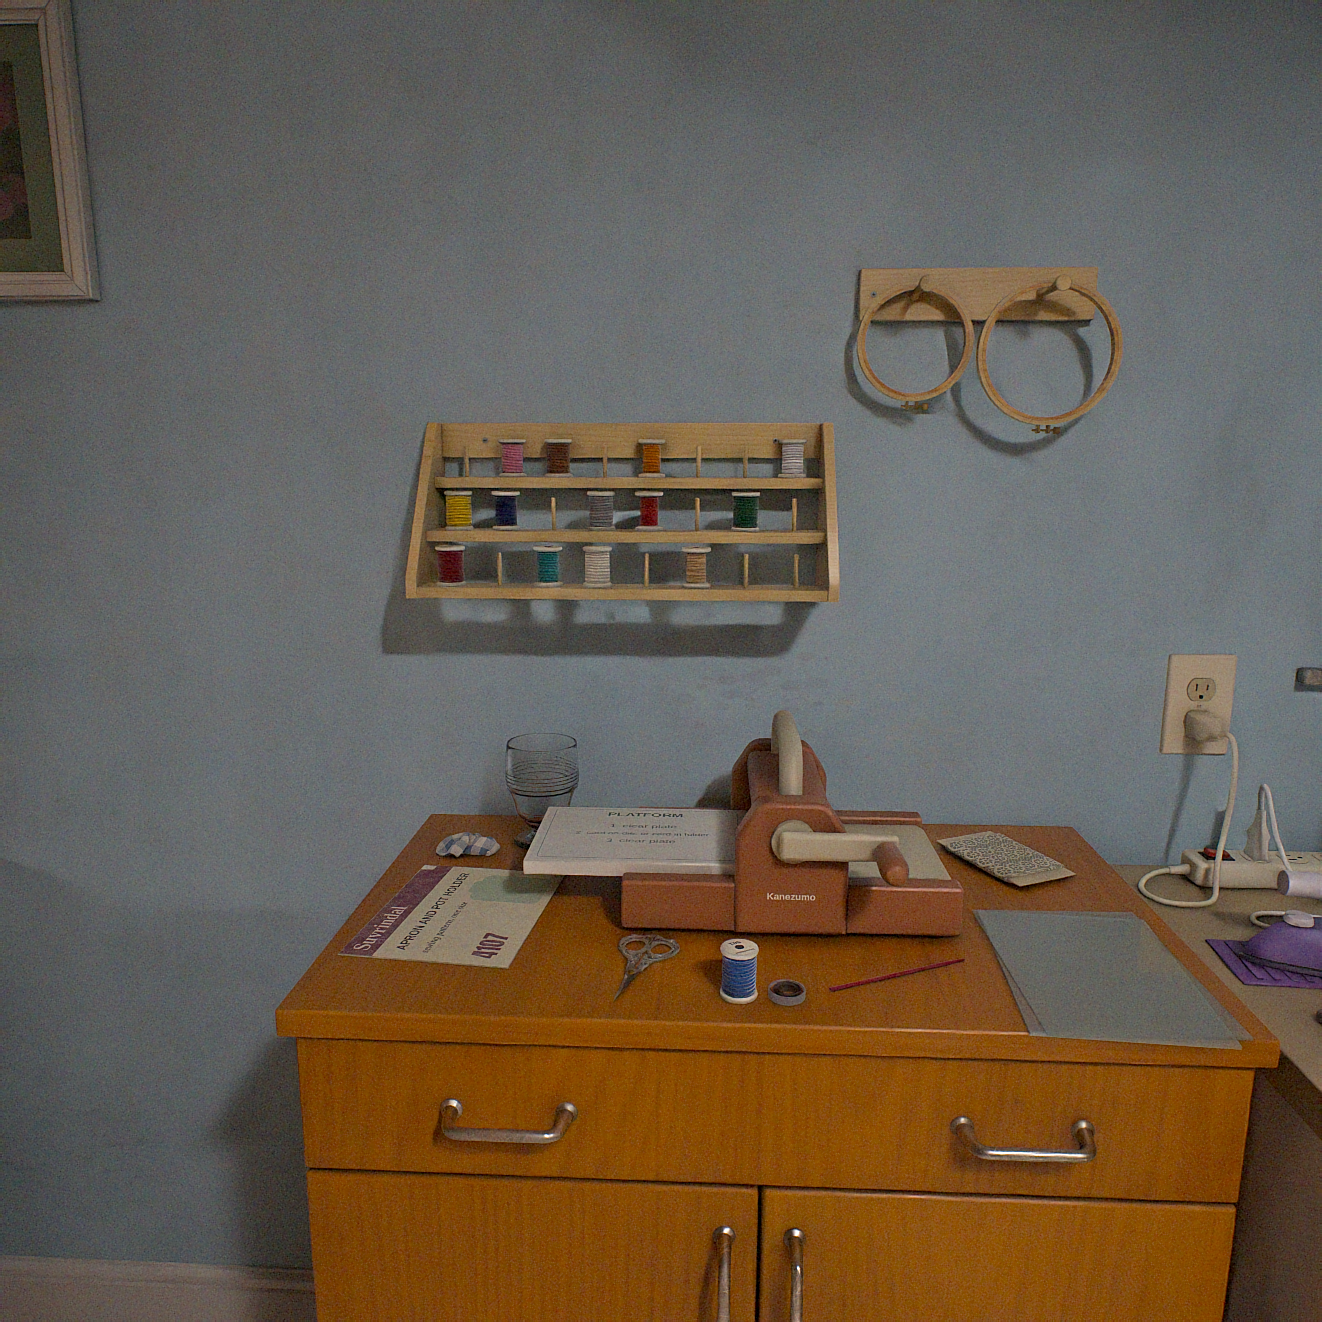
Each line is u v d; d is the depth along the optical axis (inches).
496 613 49.34
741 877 36.85
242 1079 55.16
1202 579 47.26
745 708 49.62
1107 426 46.14
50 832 52.87
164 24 44.90
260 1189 56.48
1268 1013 35.47
